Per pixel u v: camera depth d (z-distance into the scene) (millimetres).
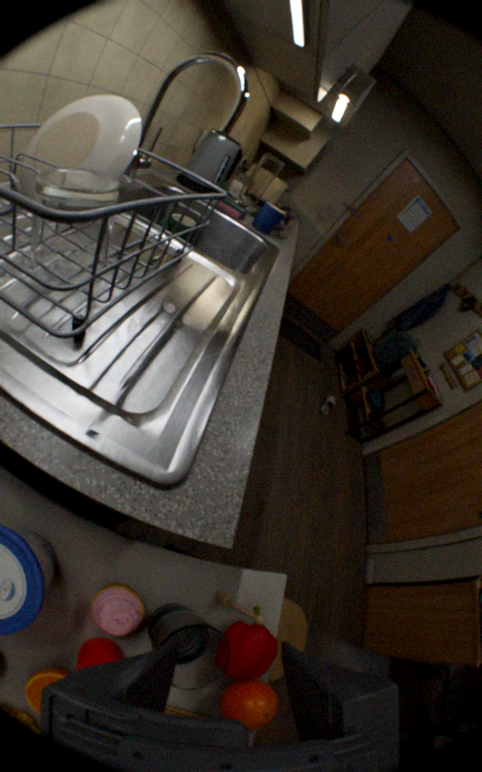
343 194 1505
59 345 152
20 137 121
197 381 213
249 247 623
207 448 185
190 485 160
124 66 142
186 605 209
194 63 171
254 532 1017
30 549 100
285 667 62
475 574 640
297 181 1505
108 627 121
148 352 201
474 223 1269
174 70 178
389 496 1454
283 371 1872
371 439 1922
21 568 86
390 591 987
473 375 1255
